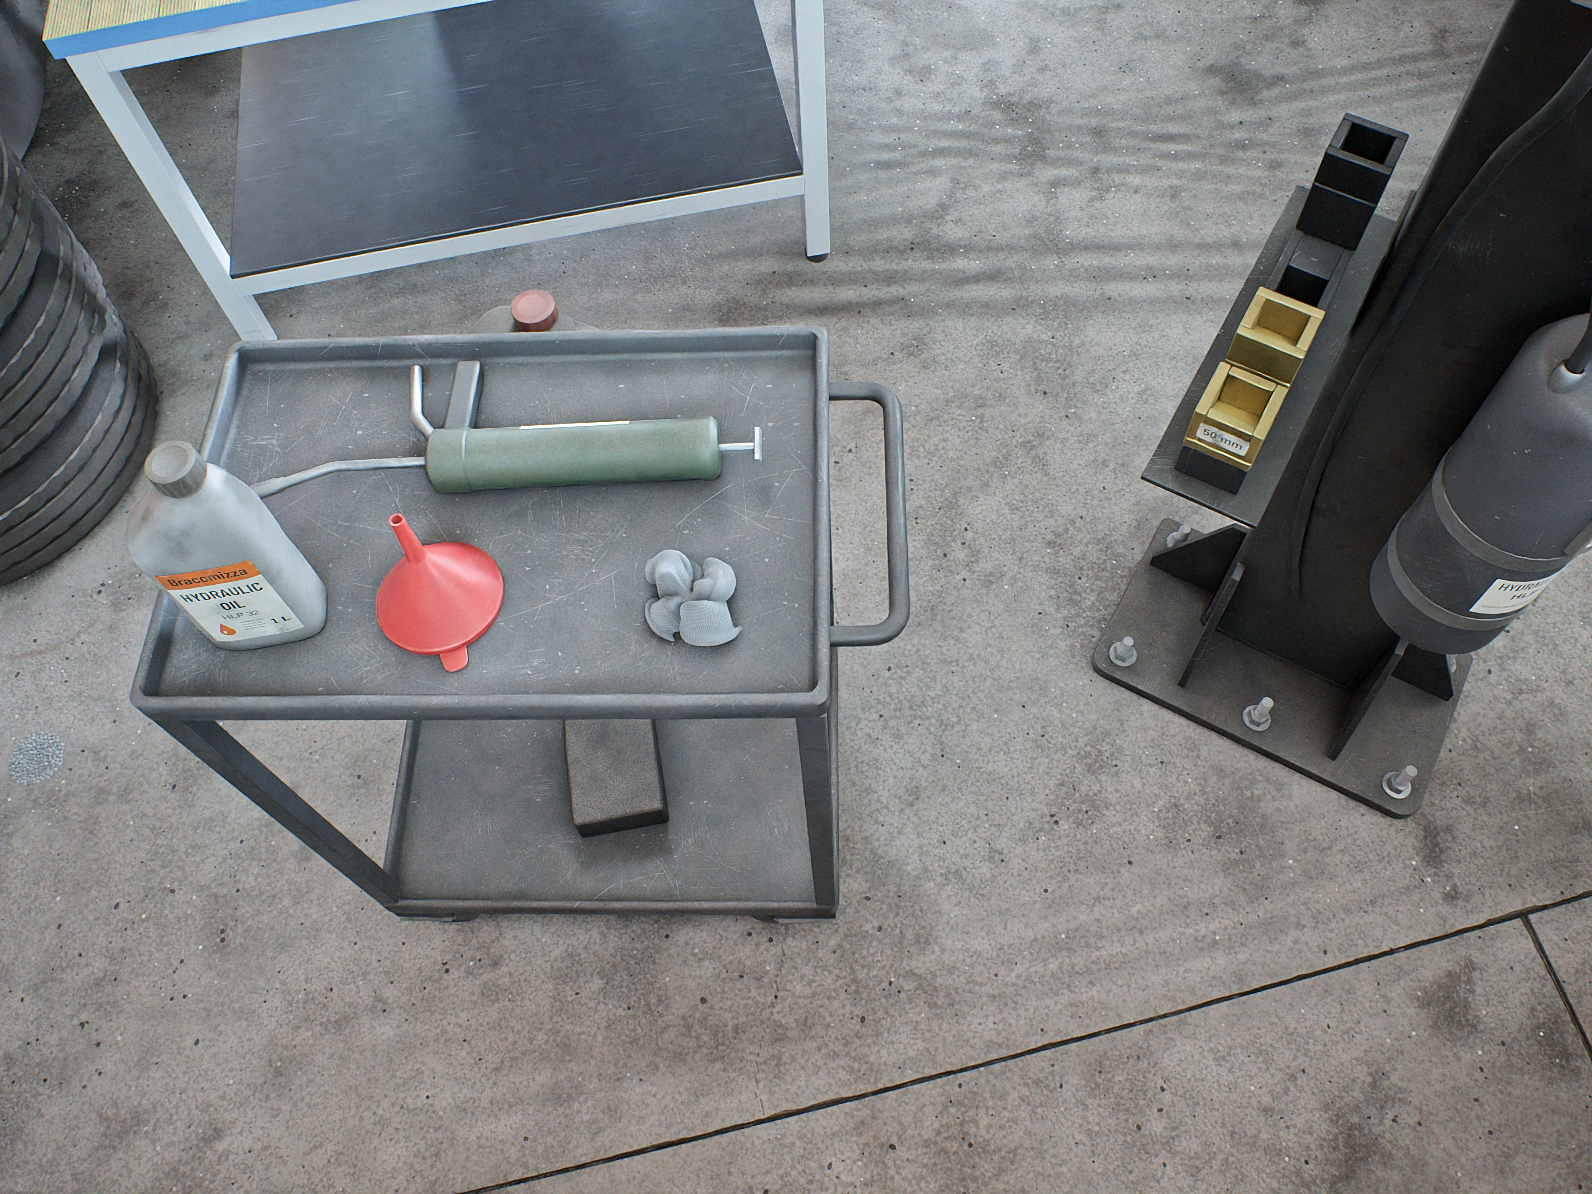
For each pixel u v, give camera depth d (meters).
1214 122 2.537
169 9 1.702
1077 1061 1.687
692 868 1.665
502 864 1.678
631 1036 1.727
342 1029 1.746
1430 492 1.305
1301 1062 1.672
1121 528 2.085
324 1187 1.646
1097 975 1.740
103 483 2.110
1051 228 2.412
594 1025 1.736
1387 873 1.789
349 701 1.053
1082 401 2.212
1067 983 1.737
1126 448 2.161
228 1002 1.769
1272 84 2.586
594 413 1.223
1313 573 1.729
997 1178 1.621
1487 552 1.243
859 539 2.095
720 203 2.217
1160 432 2.174
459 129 2.279
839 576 2.063
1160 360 2.249
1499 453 1.163
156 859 1.876
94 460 2.073
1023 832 1.844
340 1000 1.765
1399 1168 1.601
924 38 2.695
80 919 1.835
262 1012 1.761
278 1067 1.724
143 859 1.877
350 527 1.172
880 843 1.845
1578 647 1.945
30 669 2.043
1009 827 1.848
